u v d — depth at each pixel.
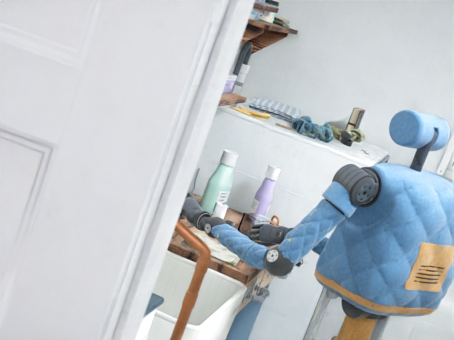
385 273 3.068
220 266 3.422
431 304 3.249
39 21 1.118
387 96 4.792
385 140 4.818
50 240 1.145
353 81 4.831
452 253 3.190
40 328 1.165
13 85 1.122
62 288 1.153
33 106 1.123
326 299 4.670
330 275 3.207
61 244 1.144
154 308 2.502
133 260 1.230
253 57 4.960
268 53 4.936
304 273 4.258
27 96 1.122
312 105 4.902
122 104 1.106
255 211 4.128
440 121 3.241
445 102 4.717
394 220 3.044
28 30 1.121
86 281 1.147
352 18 4.799
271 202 4.264
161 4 1.081
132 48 1.094
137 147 1.111
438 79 4.715
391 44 4.759
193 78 1.169
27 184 1.151
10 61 1.118
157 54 1.090
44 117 1.123
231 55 1.294
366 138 4.844
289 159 4.221
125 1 1.086
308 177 4.206
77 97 1.113
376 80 4.799
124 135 1.111
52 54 1.111
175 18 1.081
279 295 4.300
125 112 1.107
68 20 1.112
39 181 1.144
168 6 1.080
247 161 4.275
